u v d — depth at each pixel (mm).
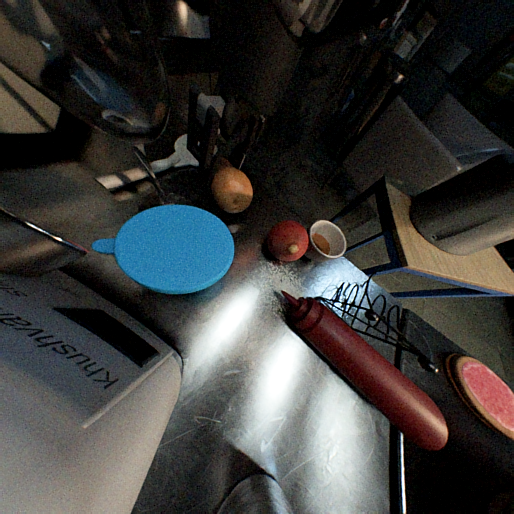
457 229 537
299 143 1300
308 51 743
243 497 154
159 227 133
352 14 807
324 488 185
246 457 171
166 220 137
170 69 380
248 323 211
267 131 786
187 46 383
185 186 262
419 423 186
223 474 164
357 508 190
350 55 1083
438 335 314
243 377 189
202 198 264
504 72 3380
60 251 100
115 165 238
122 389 69
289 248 201
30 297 86
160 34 352
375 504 196
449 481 228
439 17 2712
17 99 192
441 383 276
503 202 479
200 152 188
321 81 977
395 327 291
